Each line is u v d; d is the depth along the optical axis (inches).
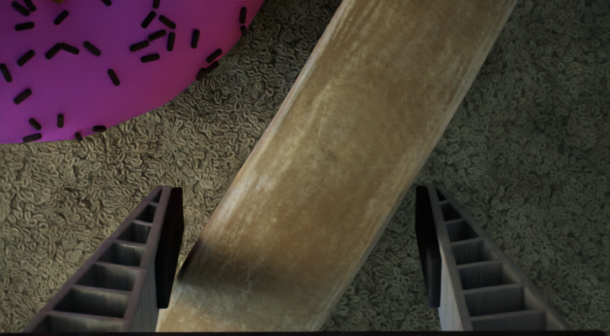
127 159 11.42
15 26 9.51
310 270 8.82
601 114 11.31
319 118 8.60
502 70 11.34
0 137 10.06
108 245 8.83
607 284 11.26
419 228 9.61
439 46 8.64
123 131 11.43
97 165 11.42
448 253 8.64
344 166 8.60
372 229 8.70
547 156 11.31
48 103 9.89
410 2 8.66
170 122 11.41
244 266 8.94
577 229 11.28
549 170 11.31
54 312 7.85
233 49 11.41
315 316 8.99
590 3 11.33
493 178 11.32
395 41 8.60
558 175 11.30
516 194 11.31
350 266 8.79
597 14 11.32
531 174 11.31
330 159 8.60
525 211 11.30
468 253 8.85
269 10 11.42
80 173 11.43
